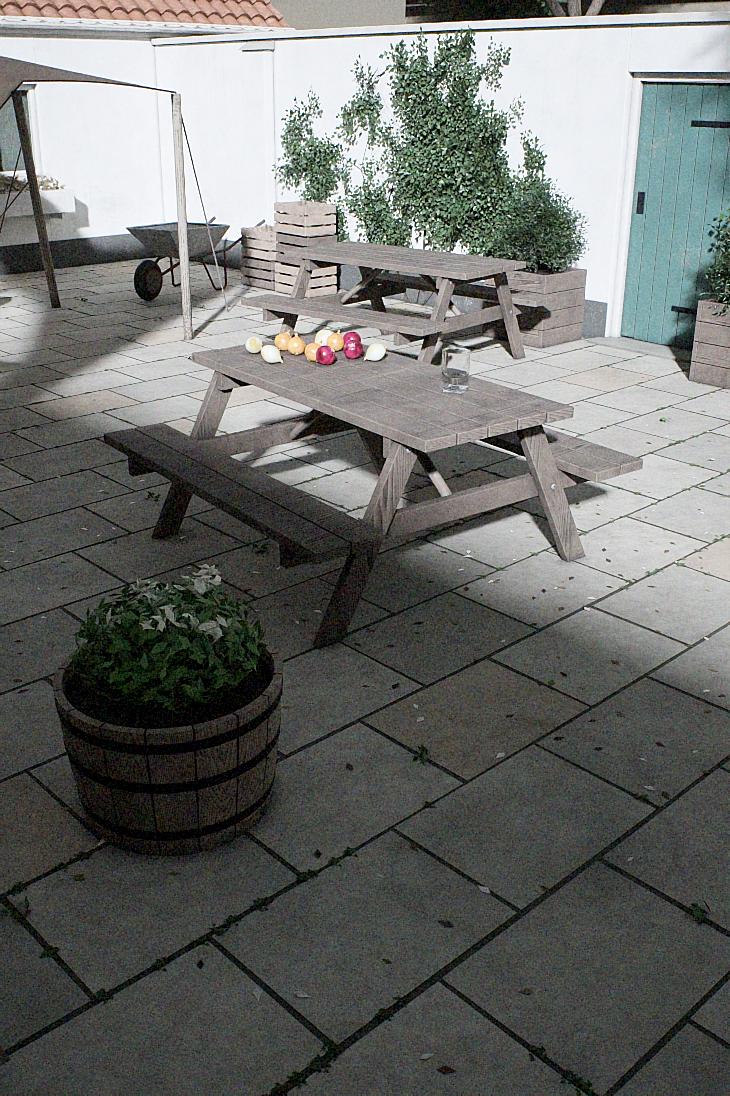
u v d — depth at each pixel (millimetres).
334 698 3483
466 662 3707
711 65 7234
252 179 10921
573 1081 2130
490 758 3176
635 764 3149
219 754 2649
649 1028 2251
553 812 2939
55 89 11113
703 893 2638
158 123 12045
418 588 4253
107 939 2483
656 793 3018
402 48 9074
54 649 3771
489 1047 2206
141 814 2687
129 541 4672
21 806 2943
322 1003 2313
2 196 10791
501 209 8747
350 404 3967
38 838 2818
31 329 8756
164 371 7462
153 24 11485
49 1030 2237
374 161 9778
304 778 3079
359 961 2428
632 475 5514
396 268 7142
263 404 6695
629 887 2659
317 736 3279
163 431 4628
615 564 4479
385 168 9702
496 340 8447
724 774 3103
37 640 3831
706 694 3516
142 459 4333
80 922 2533
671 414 6561
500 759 3171
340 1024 2260
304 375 4362
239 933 2506
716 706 3452
